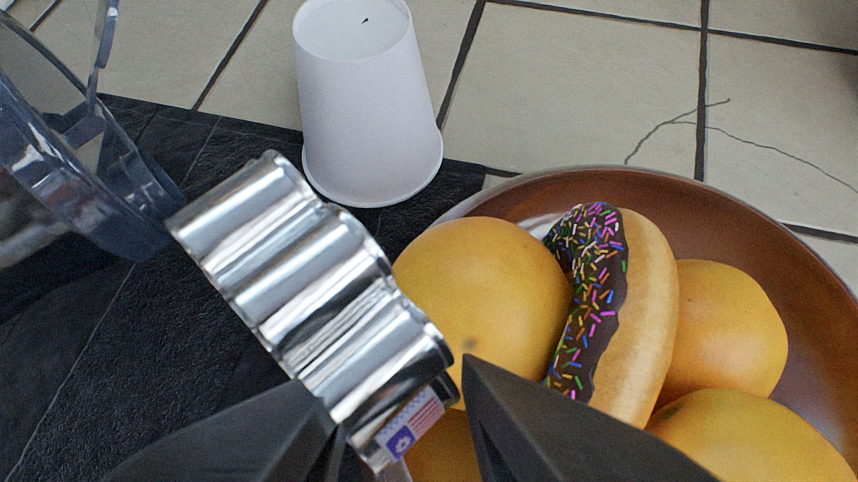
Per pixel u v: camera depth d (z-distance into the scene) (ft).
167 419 0.876
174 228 0.377
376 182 1.022
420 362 0.380
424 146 1.031
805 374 0.810
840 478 0.536
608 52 1.278
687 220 0.910
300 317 0.345
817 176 1.089
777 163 1.108
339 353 0.374
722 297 0.673
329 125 0.940
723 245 0.894
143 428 0.870
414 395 0.389
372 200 1.054
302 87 0.929
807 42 1.278
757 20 1.320
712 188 0.815
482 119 1.187
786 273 0.844
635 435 0.291
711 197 0.833
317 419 0.344
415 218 1.050
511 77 1.246
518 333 0.570
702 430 0.569
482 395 0.395
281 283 0.345
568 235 0.673
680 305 0.679
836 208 1.051
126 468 0.253
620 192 0.920
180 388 0.900
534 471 0.284
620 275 0.556
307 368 0.368
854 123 1.154
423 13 1.364
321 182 1.068
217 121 1.187
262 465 0.263
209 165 1.128
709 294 0.677
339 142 0.960
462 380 0.467
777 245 0.831
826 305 0.802
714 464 0.544
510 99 1.213
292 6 1.392
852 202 1.057
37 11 1.414
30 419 0.881
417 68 0.930
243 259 0.381
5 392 0.904
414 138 0.995
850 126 1.150
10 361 0.931
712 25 1.315
